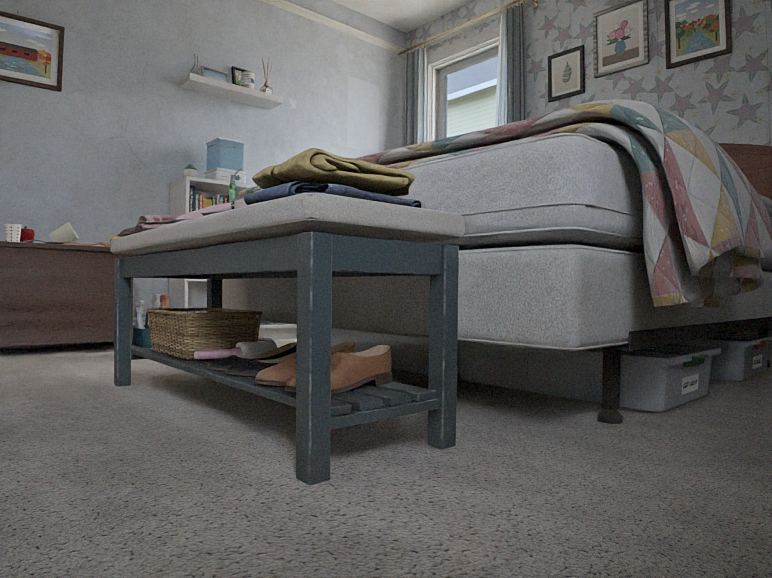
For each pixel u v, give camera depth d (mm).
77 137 2781
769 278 1943
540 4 3407
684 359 1377
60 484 814
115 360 1659
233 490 816
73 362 2151
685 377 1430
